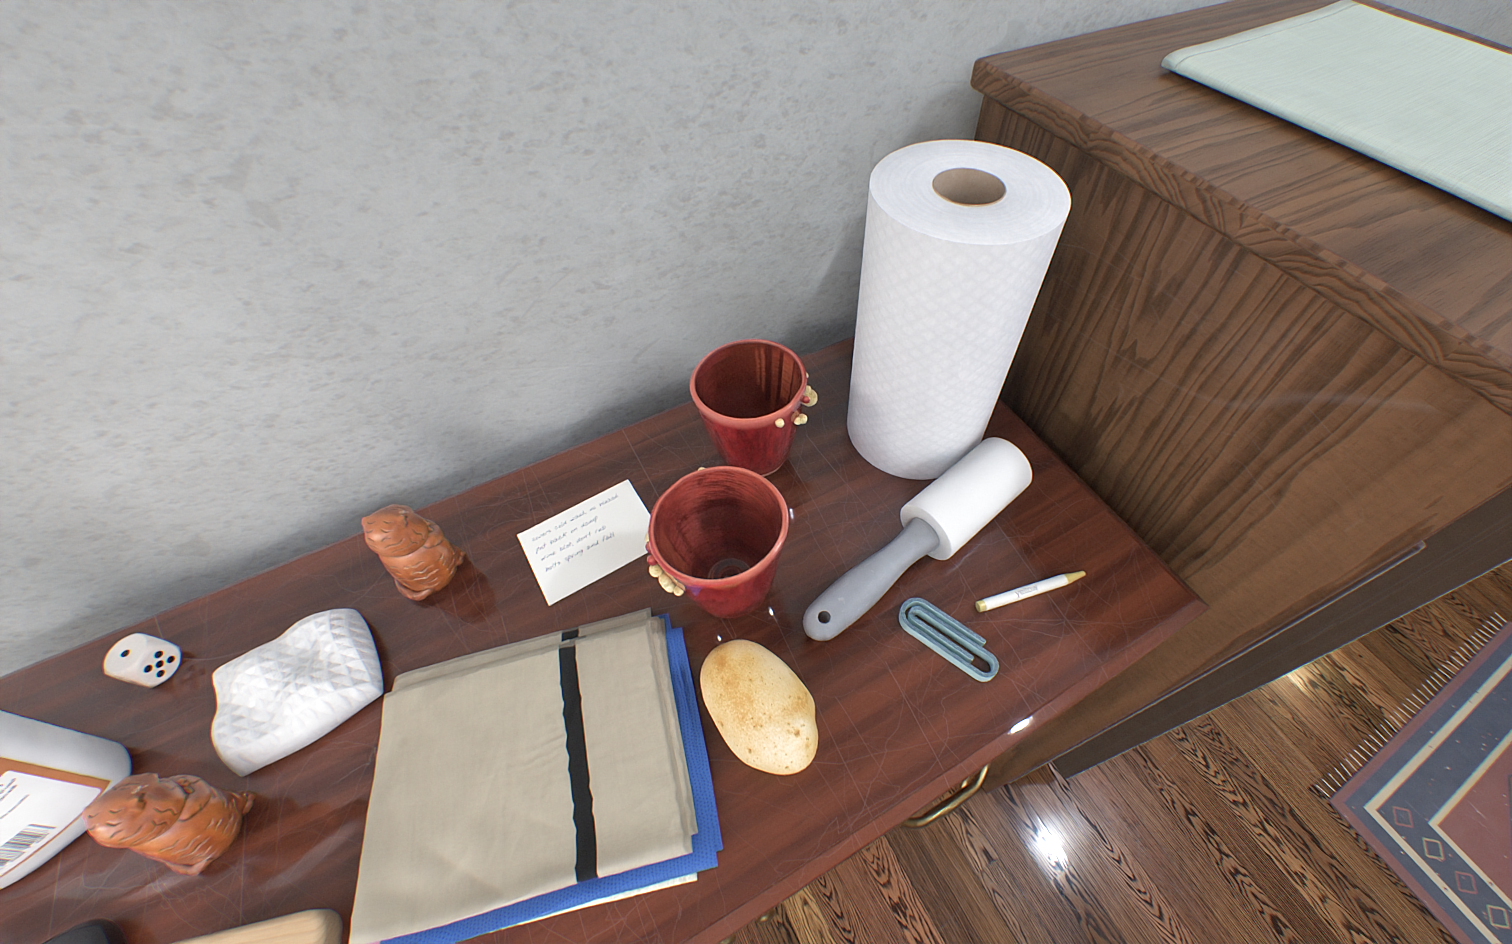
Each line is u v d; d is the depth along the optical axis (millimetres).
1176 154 398
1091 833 1145
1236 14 566
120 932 322
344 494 522
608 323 533
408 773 366
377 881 325
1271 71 458
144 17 273
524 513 501
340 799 372
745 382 514
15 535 404
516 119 385
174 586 499
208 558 497
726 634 438
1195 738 1245
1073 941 1043
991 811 1171
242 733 369
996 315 378
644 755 373
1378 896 1068
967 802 1181
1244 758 1219
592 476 523
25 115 274
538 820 352
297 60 312
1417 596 501
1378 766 1197
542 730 382
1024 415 633
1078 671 419
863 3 441
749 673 368
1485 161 376
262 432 446
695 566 447
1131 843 1133
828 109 490
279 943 301
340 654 402
